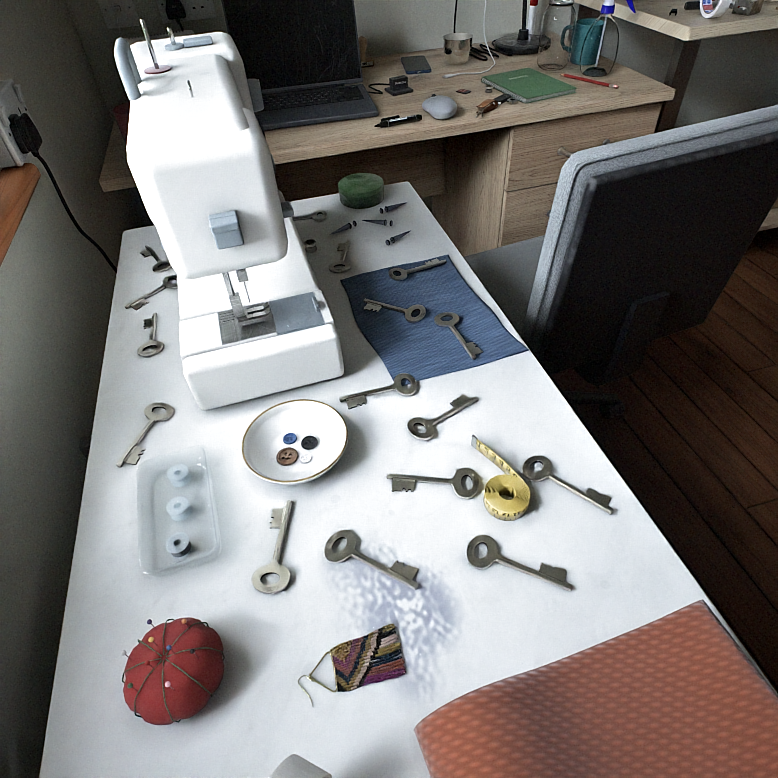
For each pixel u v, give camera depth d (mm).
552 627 423
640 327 964
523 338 952
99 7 1414
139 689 367
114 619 445
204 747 378
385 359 650
